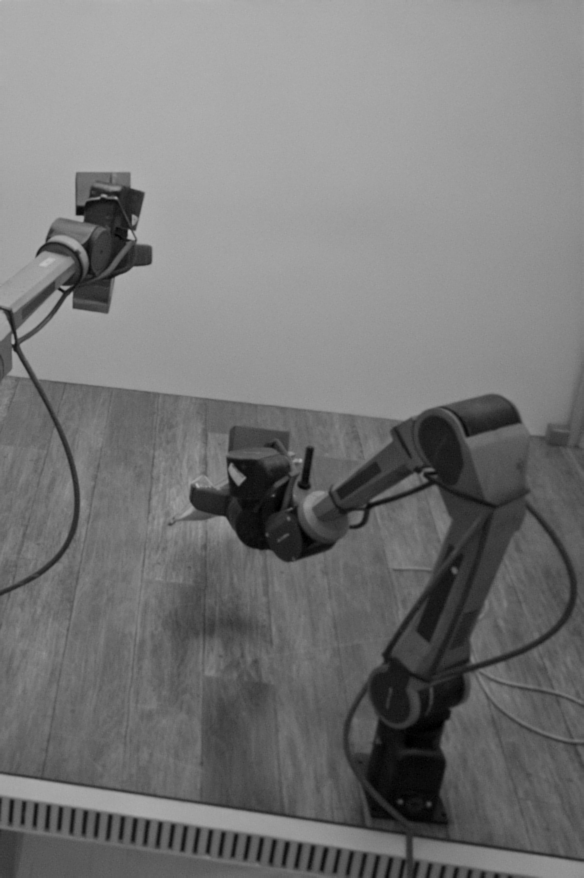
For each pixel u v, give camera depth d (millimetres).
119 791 1331
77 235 1434
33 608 1620
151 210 2125
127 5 2011
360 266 2107
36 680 1487
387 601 1678
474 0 1932
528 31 1937
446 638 1220
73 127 2094
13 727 1409
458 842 1290
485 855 1275
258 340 2180
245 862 1303
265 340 2178
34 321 2229
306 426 2151
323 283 2126
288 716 1452
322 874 1294
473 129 2001
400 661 1273
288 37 1992
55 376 2260
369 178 2052
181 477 1961
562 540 1849
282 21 1985
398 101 2002
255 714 1452
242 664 1536
